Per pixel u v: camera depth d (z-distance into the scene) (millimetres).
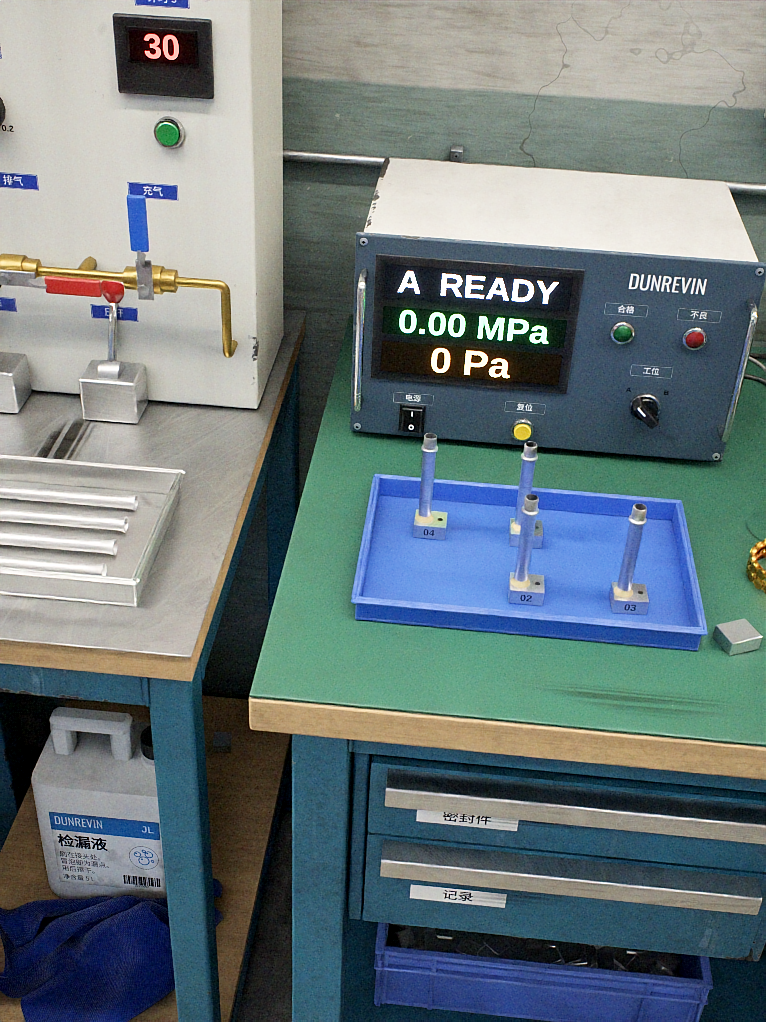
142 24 1096
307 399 1615
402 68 1361
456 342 1209
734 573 1120
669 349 1194
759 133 1365
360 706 958
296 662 995
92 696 1055
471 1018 1509
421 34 1338
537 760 1022
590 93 1357
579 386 1227
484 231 1183
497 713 957
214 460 1241
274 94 1253
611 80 1347
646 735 949
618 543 1146
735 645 1019
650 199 1275
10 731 1726
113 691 1049
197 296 1253
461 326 1196
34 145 1177
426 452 1091
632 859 1094
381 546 1126
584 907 1135
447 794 1032
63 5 1100
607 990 1450
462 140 1400
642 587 1068
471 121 1387
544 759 1020
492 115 1381
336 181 1442
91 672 1039
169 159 1173
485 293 1174
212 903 1248
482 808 1036
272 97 1243
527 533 1029
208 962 1263
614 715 960
